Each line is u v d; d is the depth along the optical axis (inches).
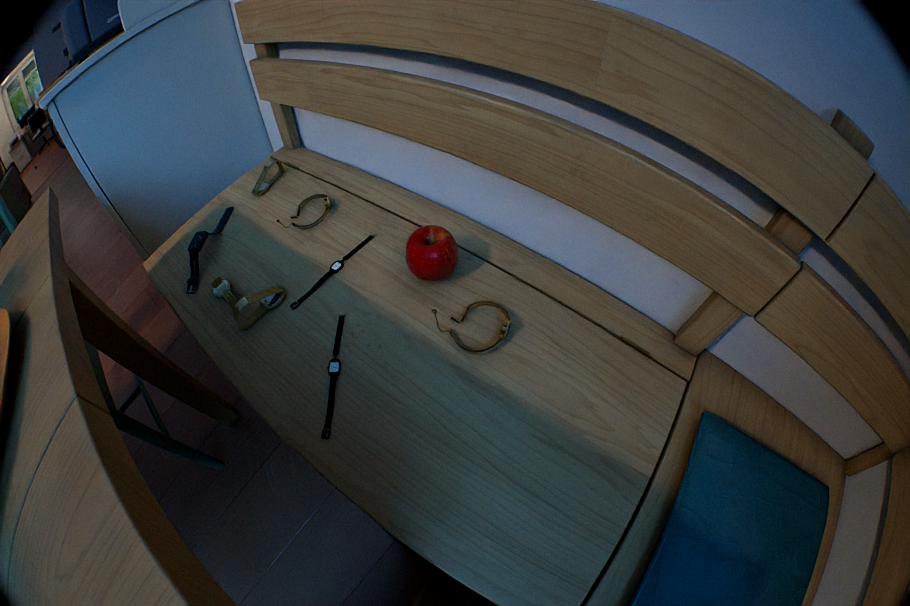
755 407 16.63
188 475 30.46
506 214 21.69
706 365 18.05
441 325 19.13
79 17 6.80
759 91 6.81
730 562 11.15
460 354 18.31
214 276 20.82
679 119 9.64
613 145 12.36
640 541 13.59
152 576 3.49
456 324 19.17
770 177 8.61
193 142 23.99
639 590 11.82
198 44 18.05
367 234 22.37
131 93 15.75
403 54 16.14
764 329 14.82
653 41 8.02
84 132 13.80
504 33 10.85
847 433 13.27
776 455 13.90
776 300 11.55
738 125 8.24
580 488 15.01
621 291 20.37
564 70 10.89
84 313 14.46
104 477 4.17
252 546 27.65
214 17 17.32
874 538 7.72
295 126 26.51
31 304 6.15
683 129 9.82
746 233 10.81
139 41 13.19
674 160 12.60
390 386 17.41
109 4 8.72
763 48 6.43
